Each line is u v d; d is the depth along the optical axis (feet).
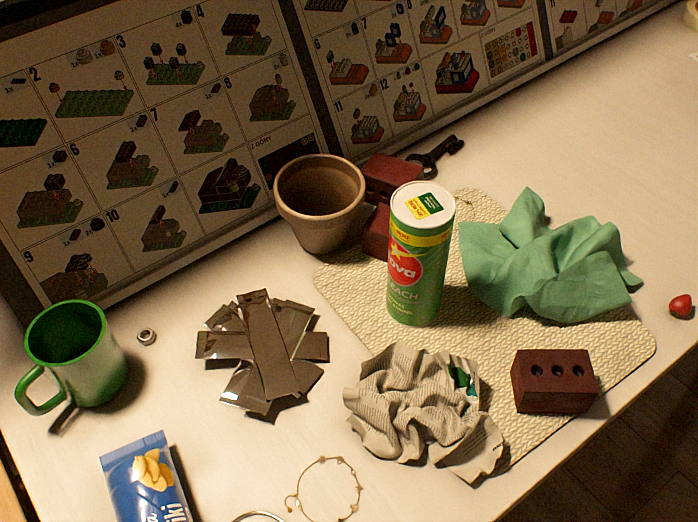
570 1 3.506
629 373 2.360
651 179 2.995
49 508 2.091
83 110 2.356
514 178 3.018
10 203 2.307
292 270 2.696
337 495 2.099
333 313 2.554
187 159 2.607
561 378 2.154
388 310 2.510
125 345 2.479
